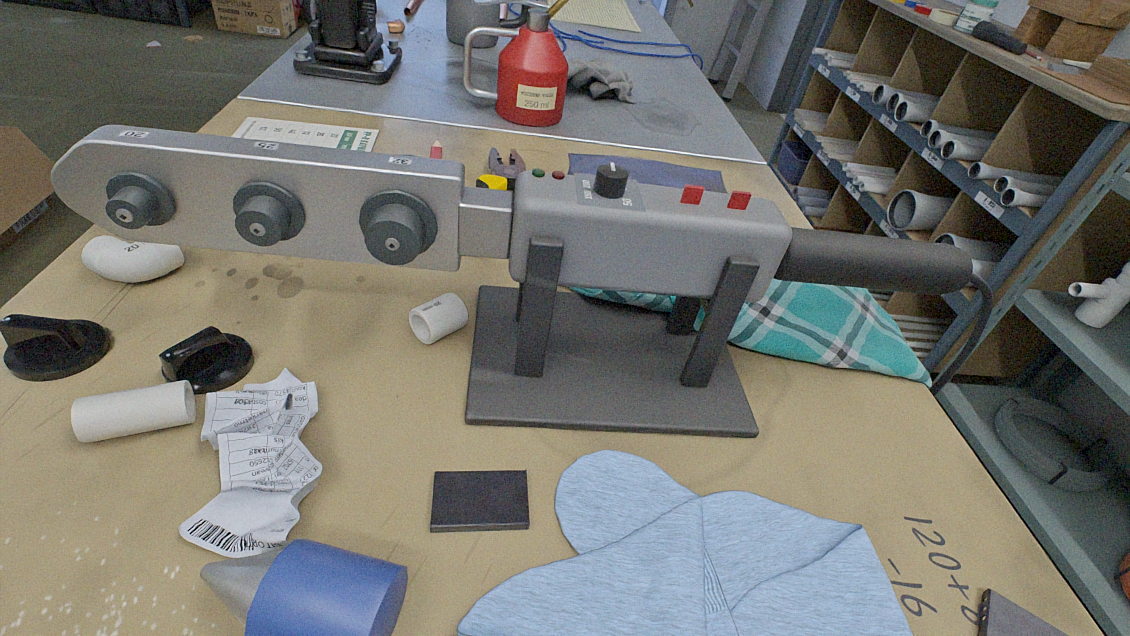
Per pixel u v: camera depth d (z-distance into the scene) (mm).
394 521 304
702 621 275
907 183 1925
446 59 891
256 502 298
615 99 874
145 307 392
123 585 260
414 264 347
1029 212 1409
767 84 3724
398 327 417
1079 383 1615
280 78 731
